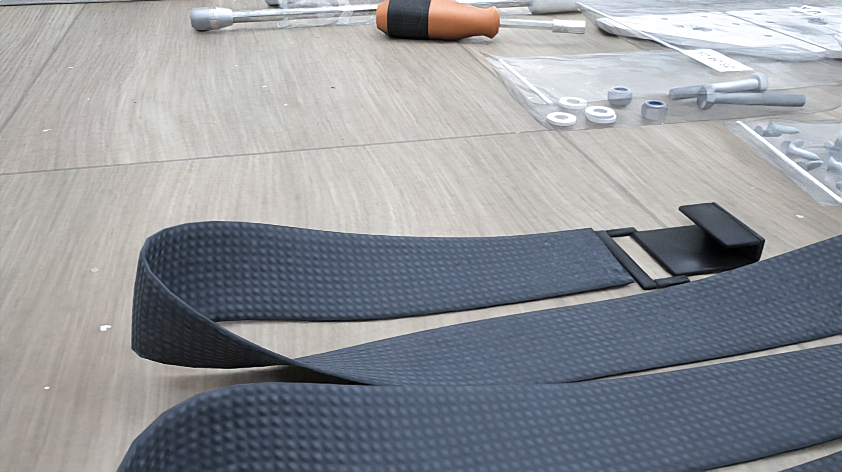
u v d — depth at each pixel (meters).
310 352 0.236
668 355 0.235
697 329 0.248
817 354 0.237
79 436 0.202
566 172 0.364
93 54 0.534
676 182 0.355
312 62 0.525
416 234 0.306
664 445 0.201
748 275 0.268
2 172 0.353
